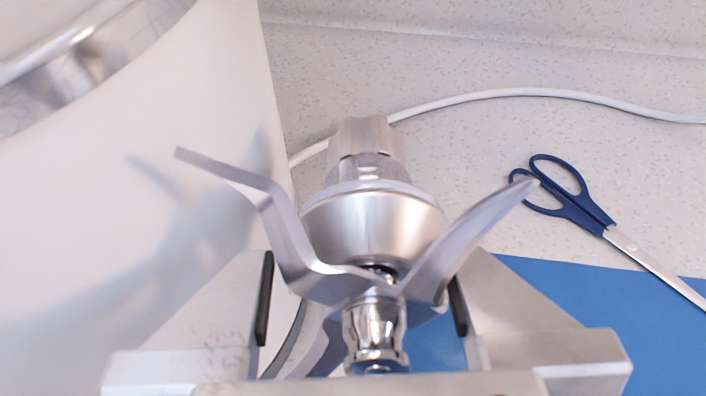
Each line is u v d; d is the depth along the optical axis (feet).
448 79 1.469
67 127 0.397
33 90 0.360
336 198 0.473
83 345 0.575
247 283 0.456
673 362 0.995
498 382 0.311
